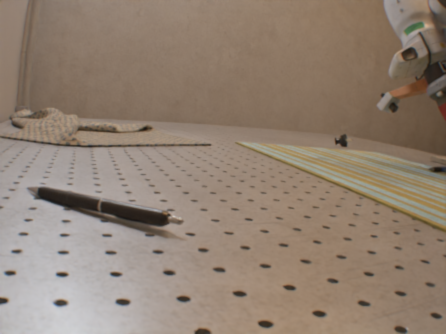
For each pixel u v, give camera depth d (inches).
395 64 22.71
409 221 11.47
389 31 64.41
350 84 63.16
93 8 46.79
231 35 54.27
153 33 50.39
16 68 39.51
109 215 9.76
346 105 63.63
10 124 32.73
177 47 51.95
